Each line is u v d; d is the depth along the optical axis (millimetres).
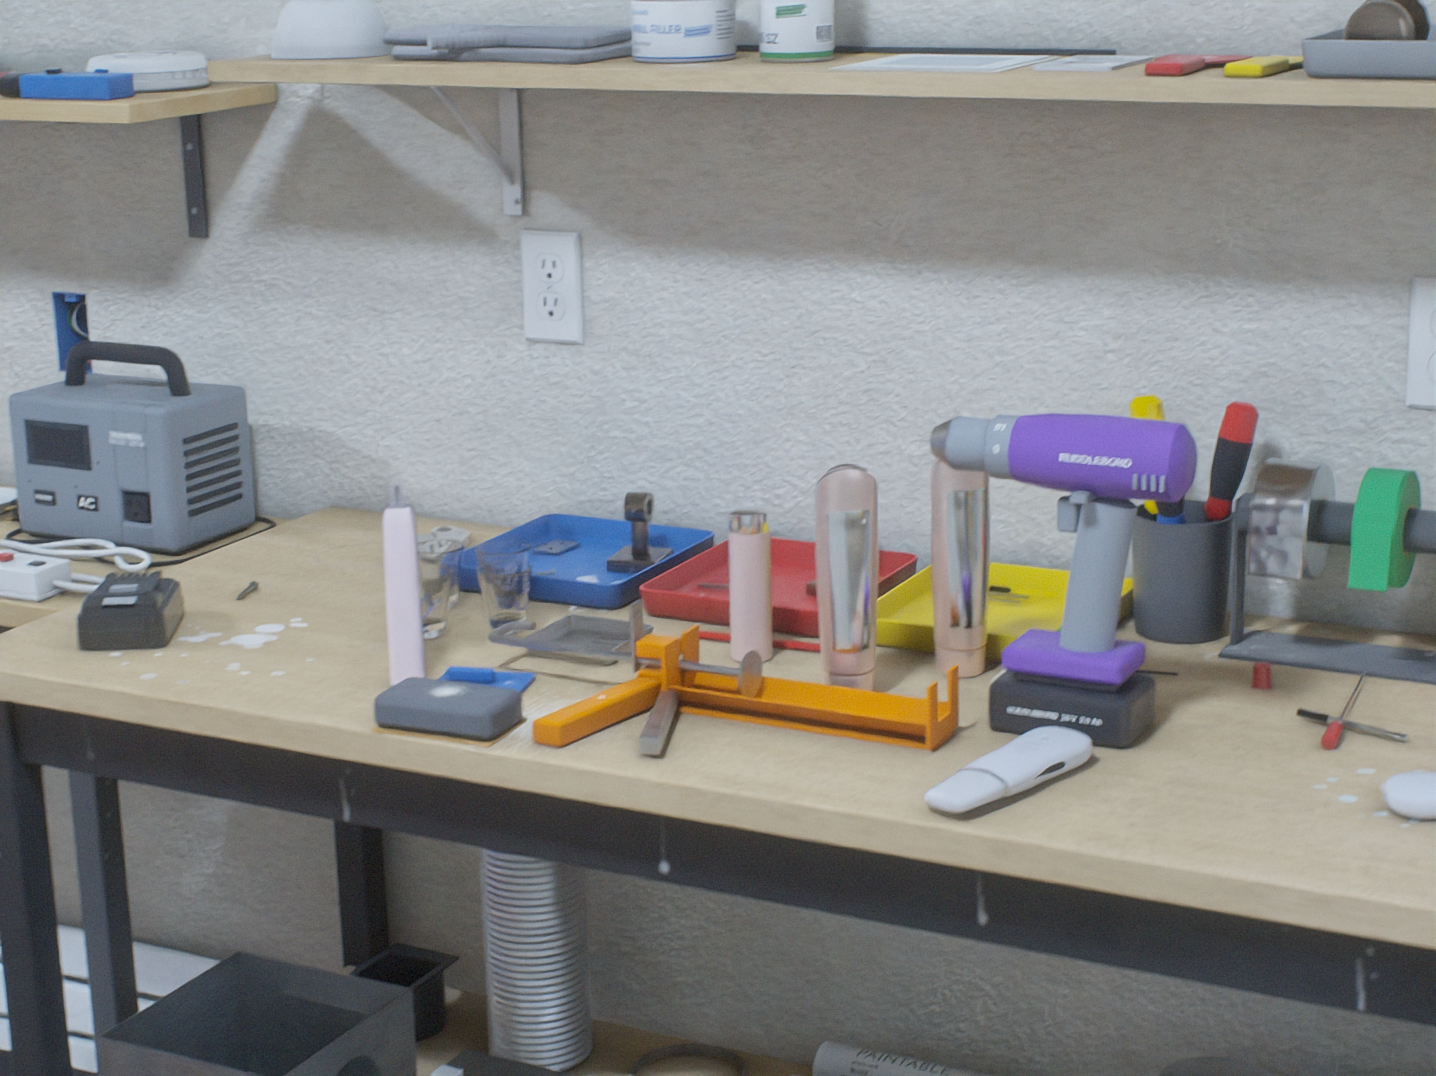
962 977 2499
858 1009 2567
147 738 2165
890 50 2272
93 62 2552
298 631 2276
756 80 2126
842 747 1943
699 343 2463
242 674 2157
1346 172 2125
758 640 2146
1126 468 1866
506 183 2516
